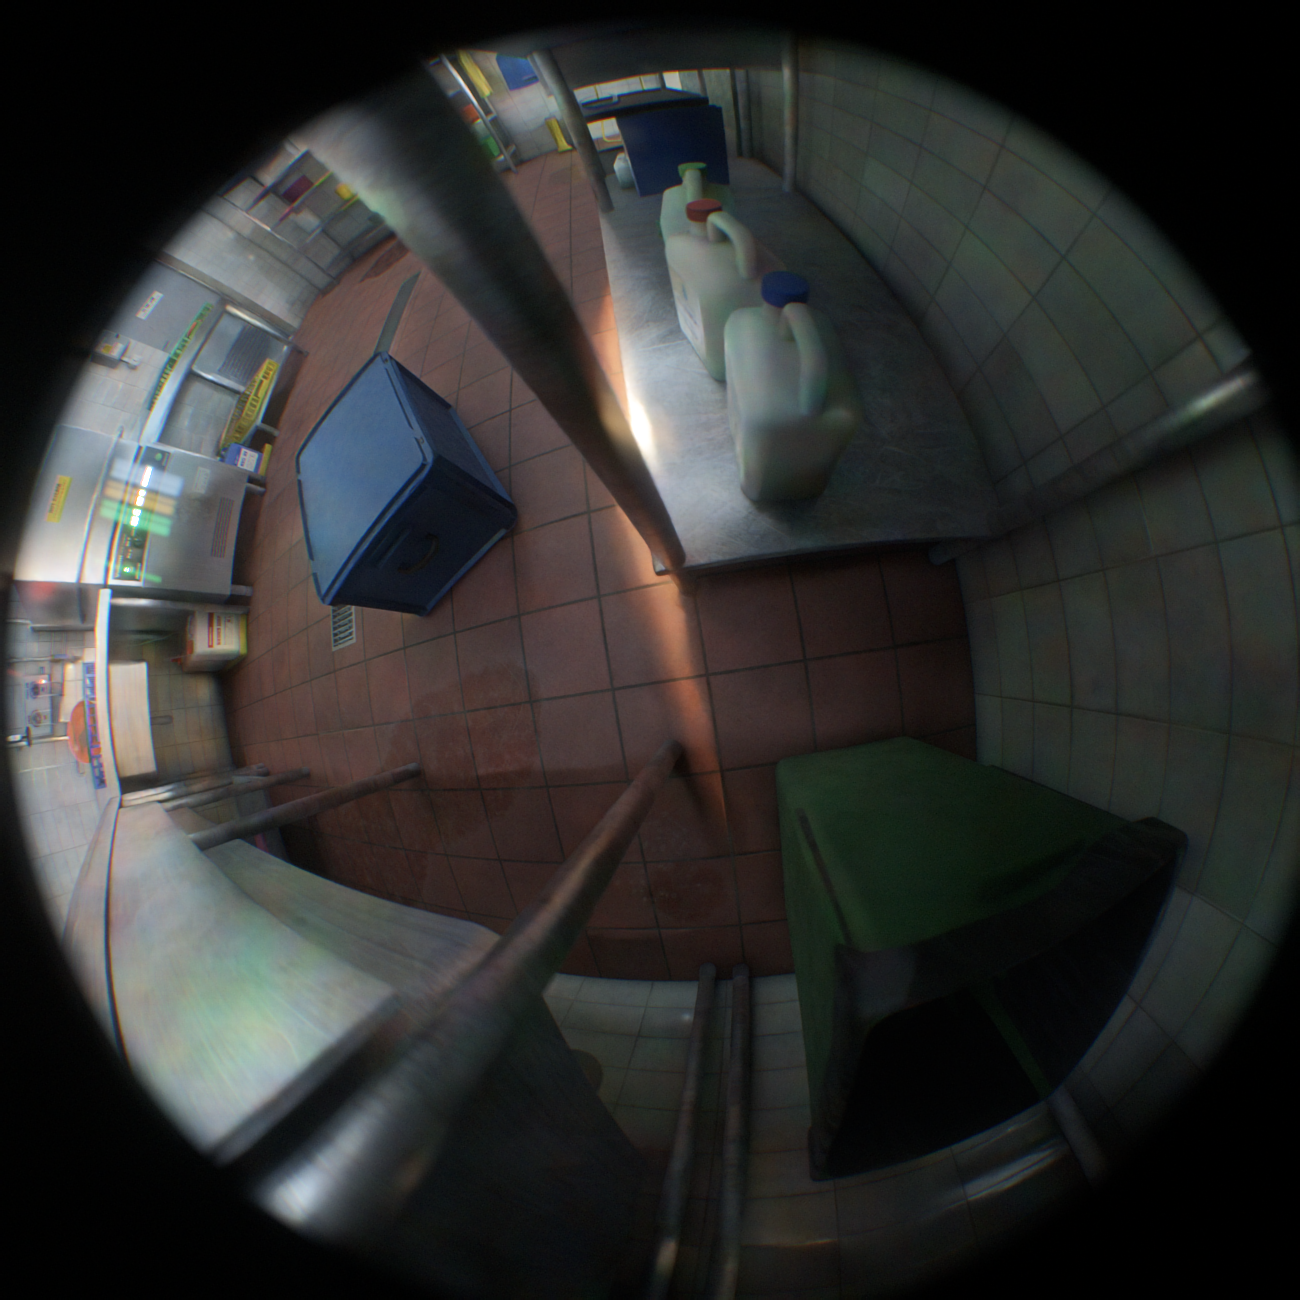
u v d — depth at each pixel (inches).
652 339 20.20
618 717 30.95
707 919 30.68
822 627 28.13
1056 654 15.59
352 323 37.31
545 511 31.16
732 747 29.65
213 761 41.51
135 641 21.03
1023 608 18.30
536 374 5.11
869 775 20.26
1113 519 8.74
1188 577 4.78
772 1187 7.62
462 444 29.45
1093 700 12.51
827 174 11.11
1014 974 10.92
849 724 28.13
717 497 20.26
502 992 5.18
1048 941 4.37
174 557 22.01
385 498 19.97
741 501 20.06
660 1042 23.24
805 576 28.13
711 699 29.73
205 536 28.21
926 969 5.57
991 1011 11.31
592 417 6.82
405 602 30.01
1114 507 8.41
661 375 20.29
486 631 32.55
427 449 19.27
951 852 9.99
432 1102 2.36
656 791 19.47
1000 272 6.81
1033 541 15.75
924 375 17.31
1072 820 8.06
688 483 20.46
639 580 30.15
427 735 34.33
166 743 28.73
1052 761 16.35
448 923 8.37
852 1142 7.14
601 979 32.61
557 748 31.94
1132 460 5.36
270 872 9.35
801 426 11.99
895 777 18.79
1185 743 5.59
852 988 6.04
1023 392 11.39
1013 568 18.49
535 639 31.78
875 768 21.23
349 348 36.94
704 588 29.39
